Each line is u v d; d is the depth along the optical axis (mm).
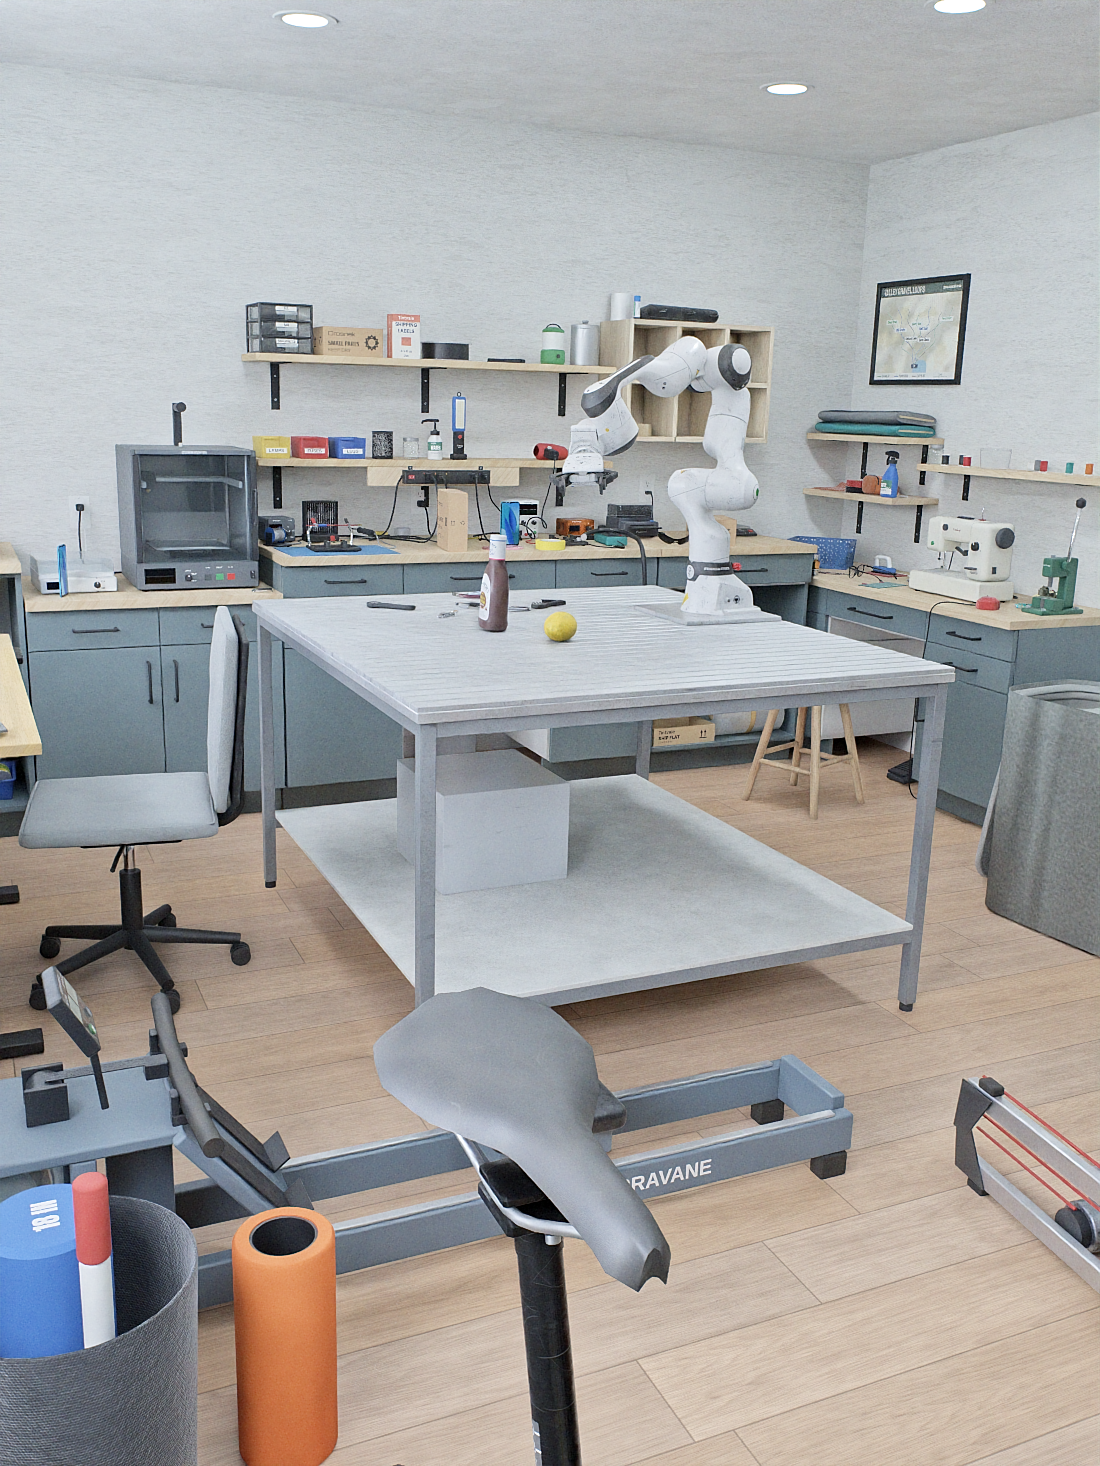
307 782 4618
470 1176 2503
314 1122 2674
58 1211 1606
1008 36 3682
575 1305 2154
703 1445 1871
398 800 3557
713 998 3283
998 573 4742
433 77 4332
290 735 4553
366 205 4850
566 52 3977
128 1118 1982
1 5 3647
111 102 4434
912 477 5570
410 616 3543
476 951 2959
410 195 4906
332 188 4787
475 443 5231
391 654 3013
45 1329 1554
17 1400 1451
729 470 3551
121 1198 1731
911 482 5578
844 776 5300
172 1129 1956
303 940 3565
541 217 5129
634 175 5244
